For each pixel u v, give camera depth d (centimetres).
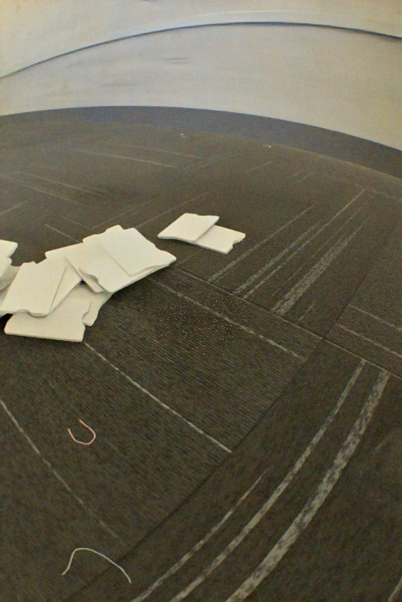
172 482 24.0
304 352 33.6
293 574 17.3
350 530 19.2
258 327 36.7
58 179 79.5
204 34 89.6
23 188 77.6
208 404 29.6
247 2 73.4
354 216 57.2
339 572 16.7
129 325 37.8
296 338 35.1
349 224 54.7
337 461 24.1
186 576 17.9
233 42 85.8
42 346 35.6
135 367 33.2
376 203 62.4
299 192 65.5
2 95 201.0
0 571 16.7
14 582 16.2
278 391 30.2
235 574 17.8
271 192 65.3
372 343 33.7
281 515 21.2
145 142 102.1
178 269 45.6
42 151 109.2
